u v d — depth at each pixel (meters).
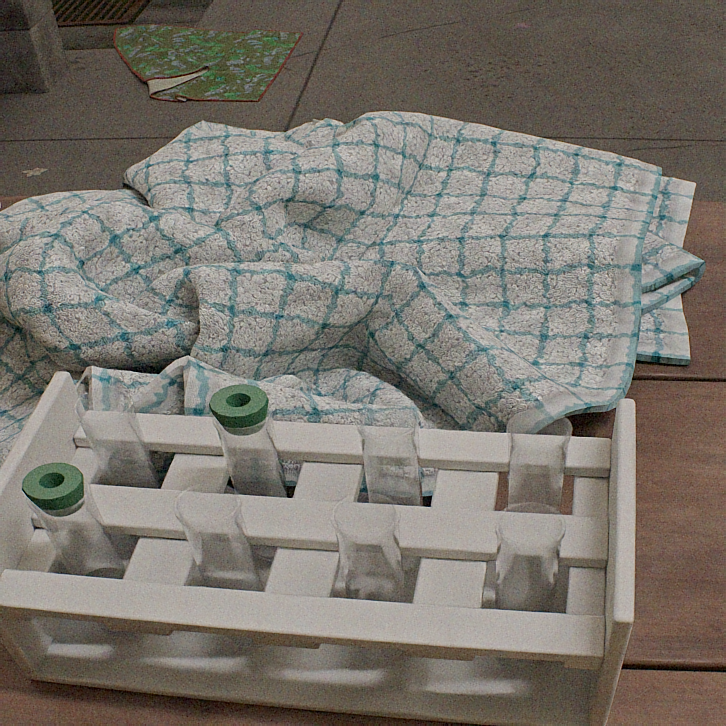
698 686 0.339
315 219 0.492
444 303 0.413
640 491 0.406
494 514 0.331
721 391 0.446
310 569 0.326
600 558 0.315
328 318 0.422
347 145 0.488
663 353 0.458
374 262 0.423
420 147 0.519
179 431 0.368
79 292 0.405
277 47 2.588
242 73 2.481
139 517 0.339
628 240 0.466
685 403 0.442
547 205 0.502
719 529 0.389
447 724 0.335
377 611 0.306
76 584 0.319
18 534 0.334
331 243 0.503
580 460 0.346
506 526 0.327
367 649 0.354
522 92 2.329
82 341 0.409
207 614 0.308
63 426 0.362
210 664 0.353
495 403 0.403
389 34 2.618
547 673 0.342
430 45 2.552
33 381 0.464
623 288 0.460
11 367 0.470
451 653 0.298
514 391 0.397
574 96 2.303
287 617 0.306
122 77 2.522
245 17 2.766
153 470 0.409
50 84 2.494
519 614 0.302
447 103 2.307
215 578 0.381
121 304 0.407
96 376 0.393
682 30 2.557
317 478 0.355
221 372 0.383
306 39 2.624
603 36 2.546
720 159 2.067
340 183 0.480
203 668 0.352
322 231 0.499
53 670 0.354
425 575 0.322
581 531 0.323
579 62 2.436
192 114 2.341
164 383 0.381
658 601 0.367
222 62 2.505
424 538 0.325
